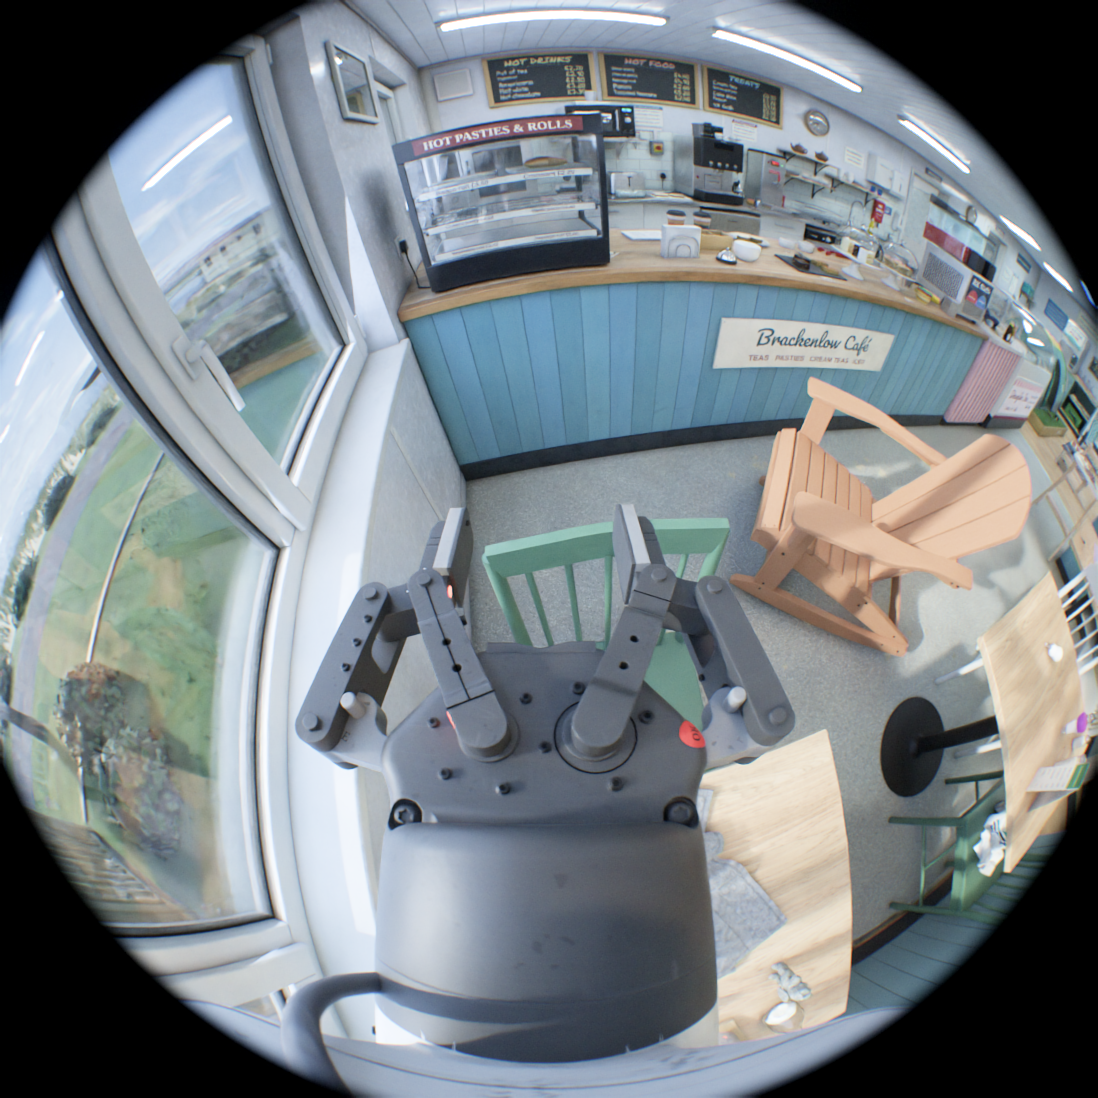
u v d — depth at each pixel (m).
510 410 1.518
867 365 1.387
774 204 2.052
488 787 0.076
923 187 1.552
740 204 1.914
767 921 0.320
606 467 1.784
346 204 0.642
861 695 1.091
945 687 0.991
